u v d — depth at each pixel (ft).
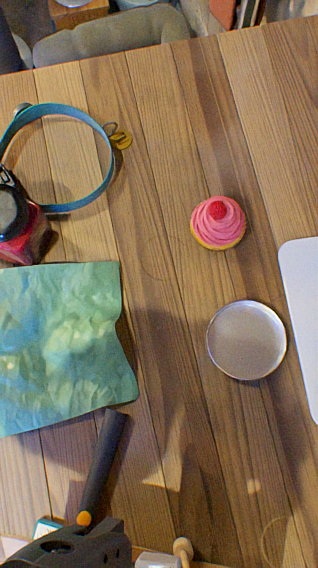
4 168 2.068
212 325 2.003
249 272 2.056
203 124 2.224
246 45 2.320
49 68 2.307
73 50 5.260
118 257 2.081
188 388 1.946
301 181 2.150
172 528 1.825
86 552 0.983
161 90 2.269
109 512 1.842
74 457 1.891
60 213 2.132
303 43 2.318
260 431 1.903
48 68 2.307
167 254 2.080
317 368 1.899
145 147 2.201
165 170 2.173
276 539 1.811
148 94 2.266
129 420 1.920
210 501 1.846
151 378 1.958
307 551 1.800
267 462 1.876
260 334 1.992
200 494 1.852
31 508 1.849
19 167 2.187
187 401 1.934
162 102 2.254
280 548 1.804
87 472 1.877
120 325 2.011
